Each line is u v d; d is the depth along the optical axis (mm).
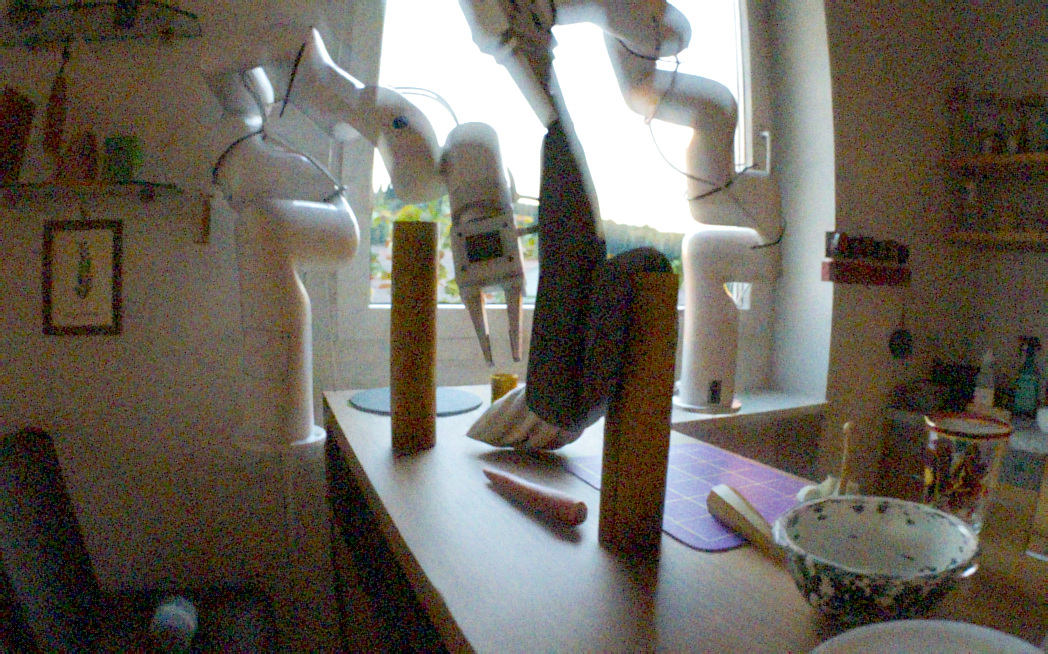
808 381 1812
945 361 2059
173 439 1048
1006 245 1889
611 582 452
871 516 442
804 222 1819
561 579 456
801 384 1839
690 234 1071
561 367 498
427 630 482
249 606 977
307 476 1164
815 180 1768
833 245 1684
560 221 524
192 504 1068
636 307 491
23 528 658
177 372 1045
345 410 991
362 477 712
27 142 842
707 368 1052
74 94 903
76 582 808
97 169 944
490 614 399
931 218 1950
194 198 1034
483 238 702
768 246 988
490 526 557
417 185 771
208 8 997
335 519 1038
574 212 521
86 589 845
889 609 321
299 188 825
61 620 686
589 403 485
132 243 989
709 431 1796
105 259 961
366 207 1395
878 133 1788
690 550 508
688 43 811
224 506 1096
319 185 843
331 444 1074
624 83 928
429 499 619
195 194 1034
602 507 519
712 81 840
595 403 486
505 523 566
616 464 505
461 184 736
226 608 952
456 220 751
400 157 718
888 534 431
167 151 1001
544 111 548
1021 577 379
